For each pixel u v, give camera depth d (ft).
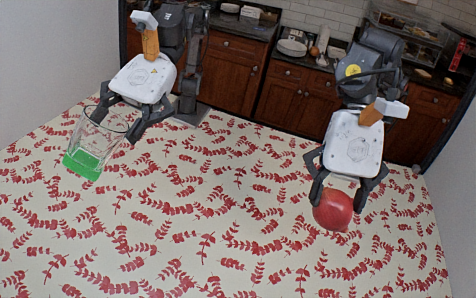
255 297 1.067
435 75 3.347
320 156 1.075
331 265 1.184
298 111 5.343
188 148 2.578
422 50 3.827
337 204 0.872
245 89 5.522
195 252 1.456
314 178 0.999
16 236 1.352
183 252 1.456
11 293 0.899
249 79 5.358
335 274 1.098
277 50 5.457
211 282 1.214
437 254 0.844
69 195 1.855
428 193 1.510
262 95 5.757
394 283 0.820
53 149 2.360
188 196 1.977
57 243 1.395
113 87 1.344
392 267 0.959
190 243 1.532
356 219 1.535
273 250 1.422
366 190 0.868
